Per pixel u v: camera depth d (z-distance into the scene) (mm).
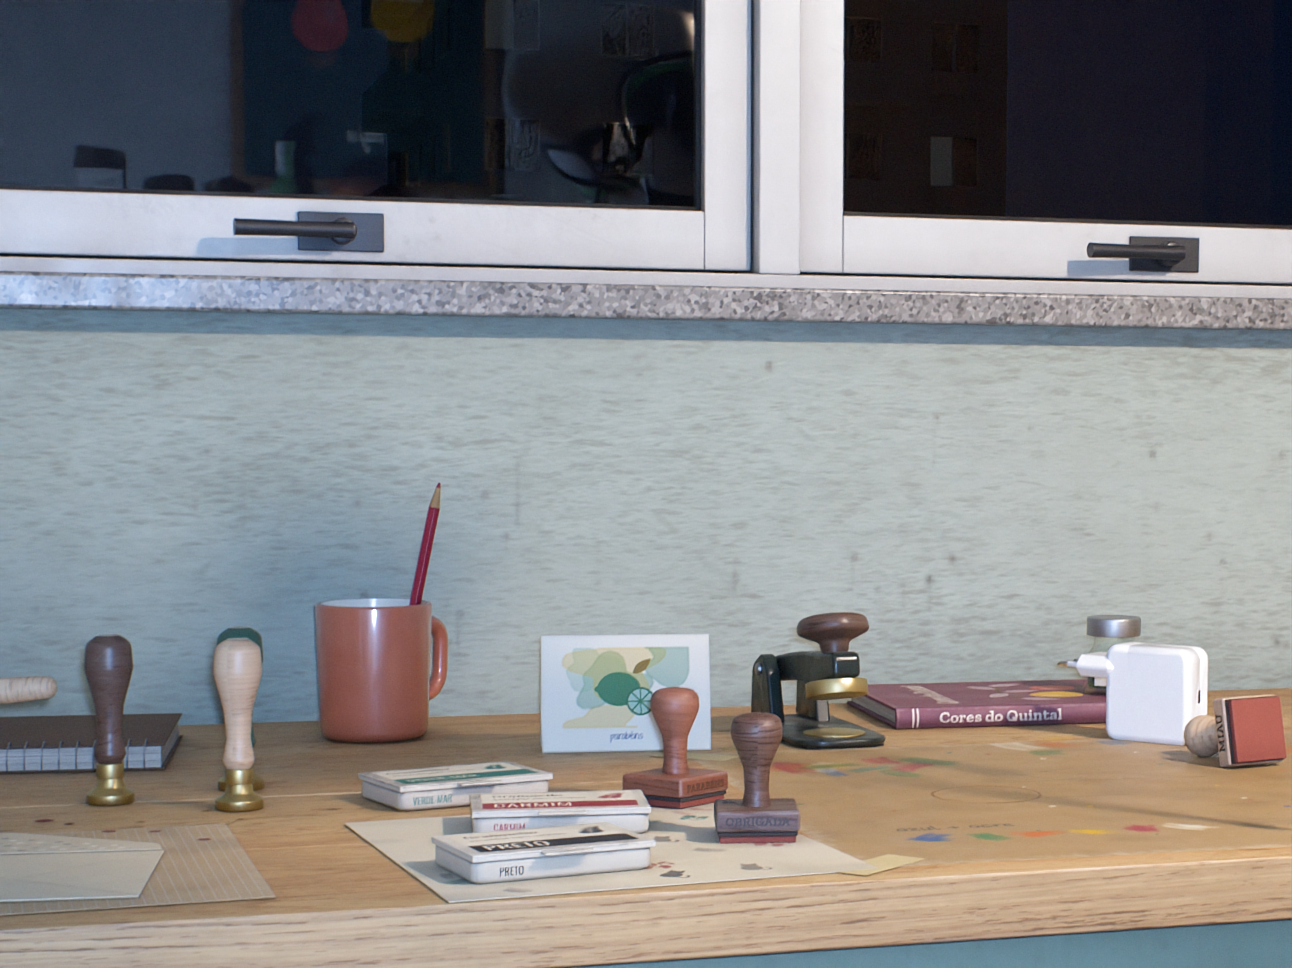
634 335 1828
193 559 1739
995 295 1884
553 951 1147
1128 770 1546
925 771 1536
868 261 1975
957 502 1916
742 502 1862
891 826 1340
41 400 1701
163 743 1520
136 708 1732
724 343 1850
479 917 1136
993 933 1216
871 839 1300
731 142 1935
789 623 1879
